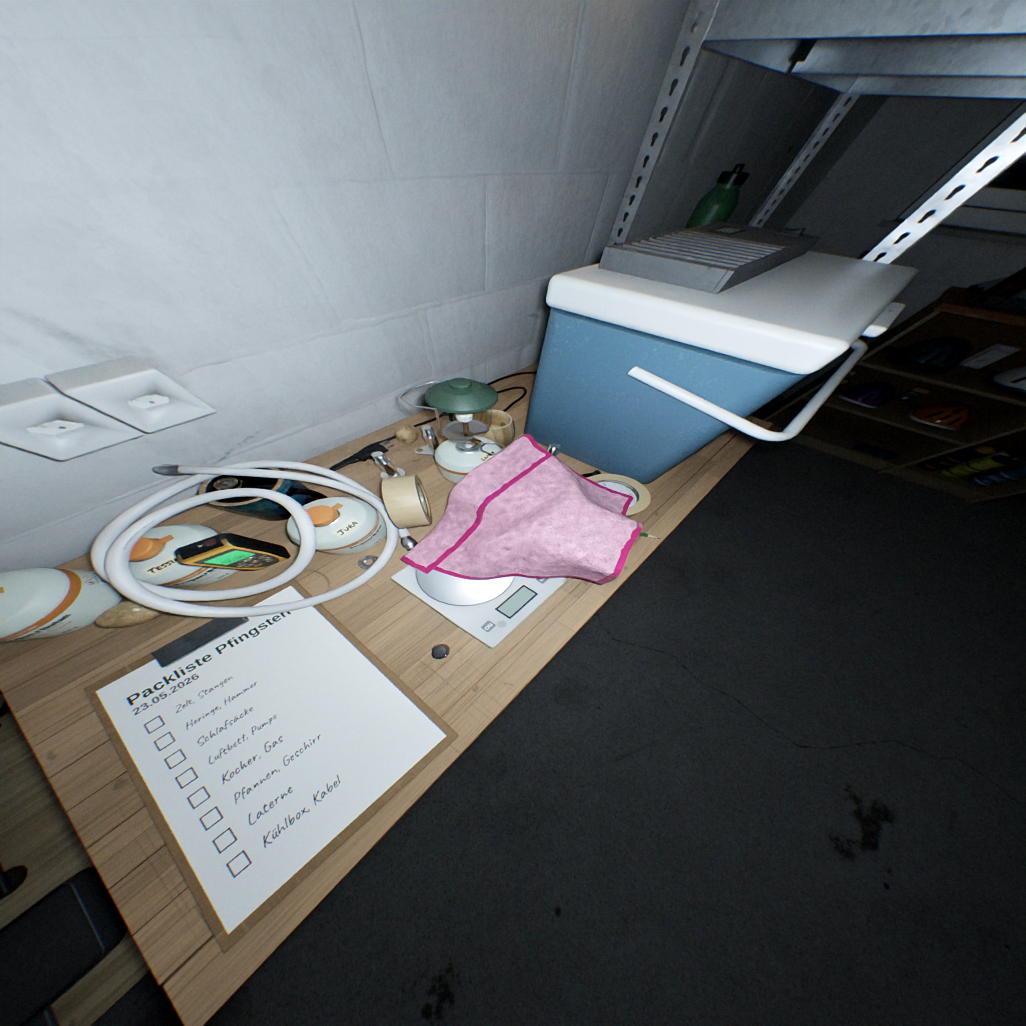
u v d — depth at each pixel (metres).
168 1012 0.562
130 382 0.271
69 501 0.356
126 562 0.298
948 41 0.443
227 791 0.264
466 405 0.310
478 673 0.331
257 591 0.327
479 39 0.275
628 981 0.602
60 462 0.321
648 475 0.473
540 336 0.717
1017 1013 0.597
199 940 0.219
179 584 0.344
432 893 0.660
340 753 0.282
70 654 0.326
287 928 0.223
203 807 0.257
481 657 0.340
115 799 0.261
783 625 1.053
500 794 0.761
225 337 0.327
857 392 1.377
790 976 0.613
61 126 0.189
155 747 0.280
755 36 0.341
